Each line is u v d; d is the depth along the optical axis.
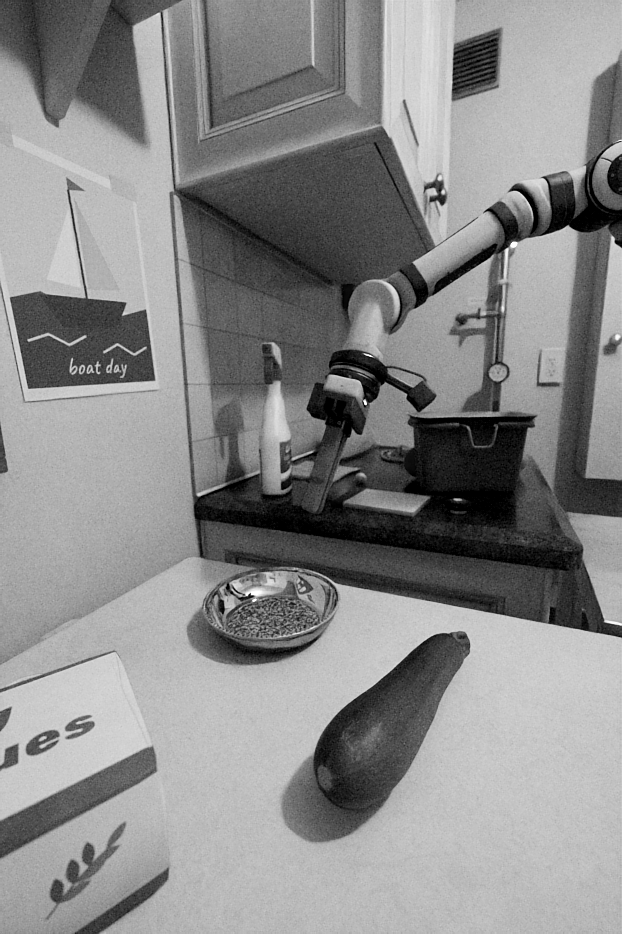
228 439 0.814
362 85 0.517
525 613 0.551
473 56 1.336
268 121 0.570
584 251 1.316
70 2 0.425
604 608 0.459
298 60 0.541
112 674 0.263
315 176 0.619
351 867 0.217
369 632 0.423
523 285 1.402
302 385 1.119
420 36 0.675
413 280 0.453
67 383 0.506
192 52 0.598
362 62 0.512
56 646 0.411
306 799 0.253
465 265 0.455
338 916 0.197
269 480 0.723
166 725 0.311
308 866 0.218
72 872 0.180
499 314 1.383
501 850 0.223
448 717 0.313
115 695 0.245
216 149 0.613
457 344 1.521
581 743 0.288
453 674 0.333
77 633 0.433
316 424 1.225
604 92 1.229
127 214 0.573
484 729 0.301
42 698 0.244
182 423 0.703
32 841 0.169
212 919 0.197
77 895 0.183
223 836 0.233
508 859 0.219
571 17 1.229
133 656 0.393
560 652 0.386
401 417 1.655
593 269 1.315
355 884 0.209
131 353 0.593
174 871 0.217
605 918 0.194
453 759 0.278
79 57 0.441
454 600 0.595
